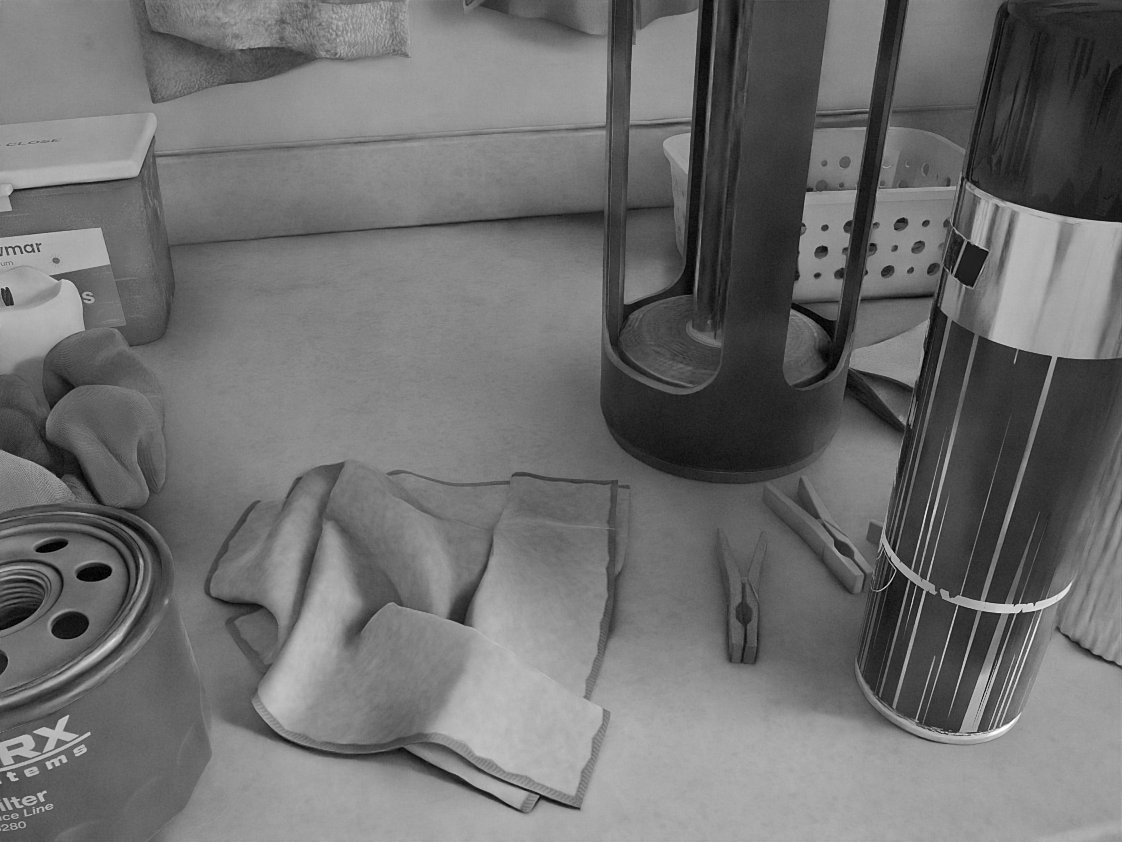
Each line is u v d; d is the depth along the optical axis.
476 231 0.788
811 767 0.338
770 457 0.472
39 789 0.269
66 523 0.321
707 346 0.489
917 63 0.829
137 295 0.594
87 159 0.549
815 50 0.370
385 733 0.339
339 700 0.361
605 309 0.499
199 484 0.486
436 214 0.796
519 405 0.552
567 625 0.389
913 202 0.622
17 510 0.326
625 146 0.468
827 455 0.507
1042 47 0.233
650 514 0.464
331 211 0.776
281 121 0.747
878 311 0.657
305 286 0.696
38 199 0.547
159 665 0.291
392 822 0.320
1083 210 0.241
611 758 0.342
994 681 0.327
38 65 0.690
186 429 0.531
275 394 0.564
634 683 0.373
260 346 0.616
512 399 0.557
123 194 0.560
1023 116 0.243
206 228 0.762
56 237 0.560
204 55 0.675
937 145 0.718
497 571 0.383
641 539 0.448
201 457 0.507
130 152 0.559
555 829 0.318
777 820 0.320
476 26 0.740
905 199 0.615
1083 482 0.284
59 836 0.280
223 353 0.608
